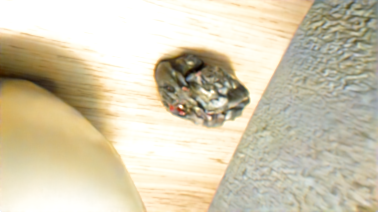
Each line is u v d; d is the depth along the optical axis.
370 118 0.209
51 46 0.166
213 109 0.162
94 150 0.112
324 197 0.221
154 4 0.171
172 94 0.171
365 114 0.210
